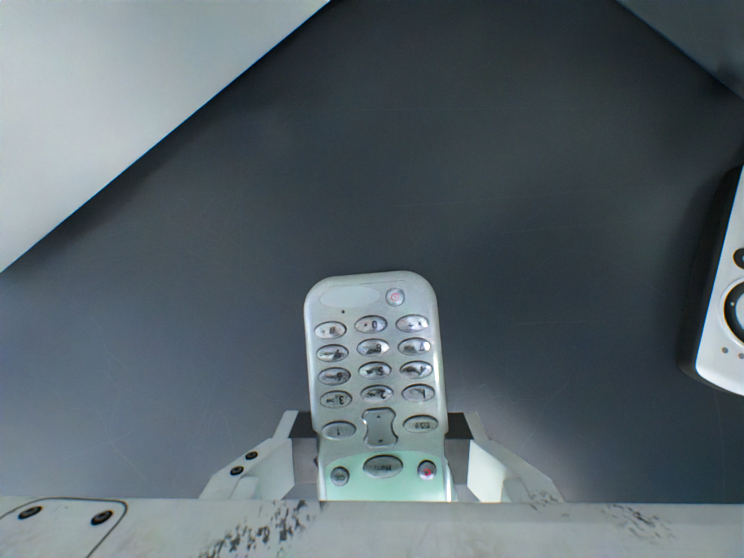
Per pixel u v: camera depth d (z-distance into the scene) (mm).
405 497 107
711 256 185
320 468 109
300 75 223
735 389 172
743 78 208
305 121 217
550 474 182
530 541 64
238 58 203
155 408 190
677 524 67
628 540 64
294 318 197
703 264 188
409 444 108
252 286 200
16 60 133
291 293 200
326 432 108
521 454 184
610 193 207
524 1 230
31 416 190
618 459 183
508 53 224
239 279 201
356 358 110
